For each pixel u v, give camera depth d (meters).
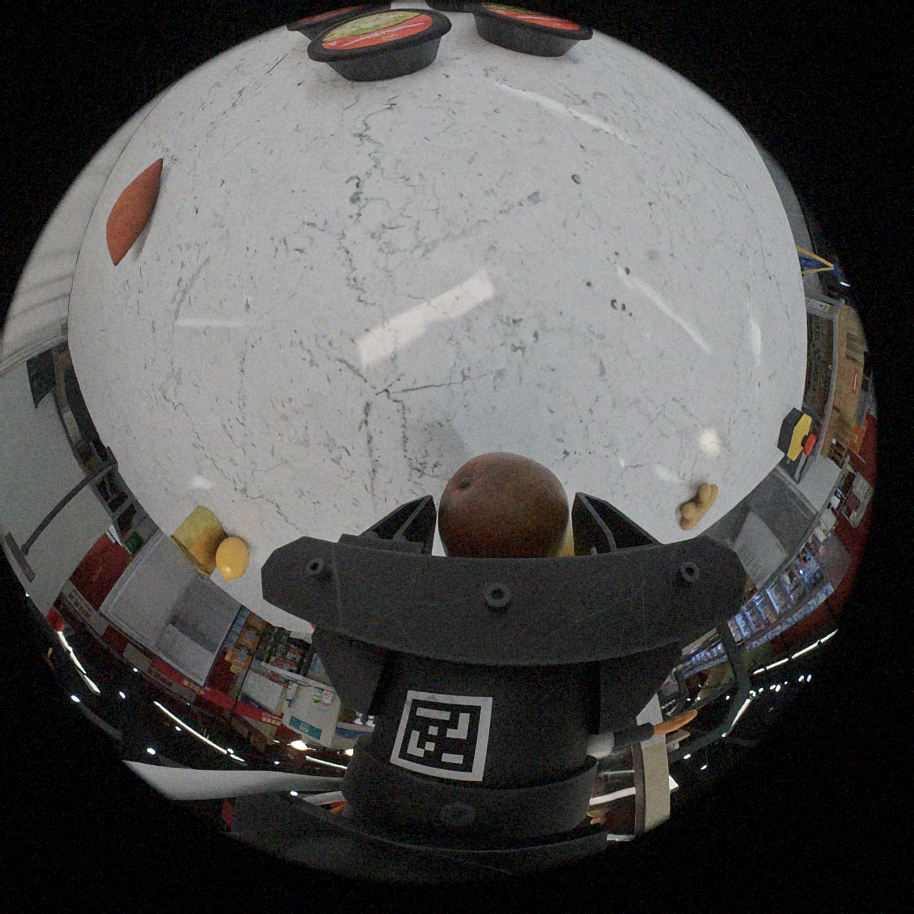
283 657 1.950
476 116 0.073
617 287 0.134
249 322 0.166
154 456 0.265
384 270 0.148
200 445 0.238
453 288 0.152
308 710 0.938
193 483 0.278
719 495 0.222
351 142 0.089
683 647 0.525
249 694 2.524
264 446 0.228
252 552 0.344
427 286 0.152
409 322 0.166
